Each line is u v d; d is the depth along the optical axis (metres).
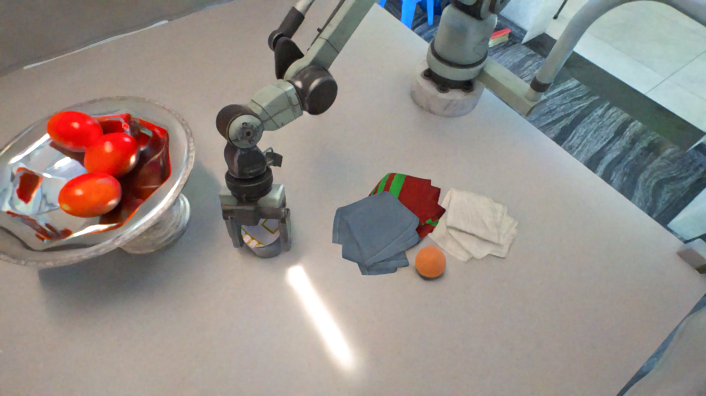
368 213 0.490
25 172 0.400
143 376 0.407
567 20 2.111
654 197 1.439
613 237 0.512
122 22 0.737
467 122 0.631
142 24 0.760
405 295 0.462
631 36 2.033
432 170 0.572
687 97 1.763
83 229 0.382
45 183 0.409
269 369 0.413
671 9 2.191
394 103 0.654
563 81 1.814
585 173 0.574
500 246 0.498
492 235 0.487
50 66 0.696
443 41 0.545
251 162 0.367
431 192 0.528
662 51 1.961
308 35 0.763
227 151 0.365
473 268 0.484
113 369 0.411
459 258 0.487
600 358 0.425
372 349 0.426
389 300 0.458
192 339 0.430
